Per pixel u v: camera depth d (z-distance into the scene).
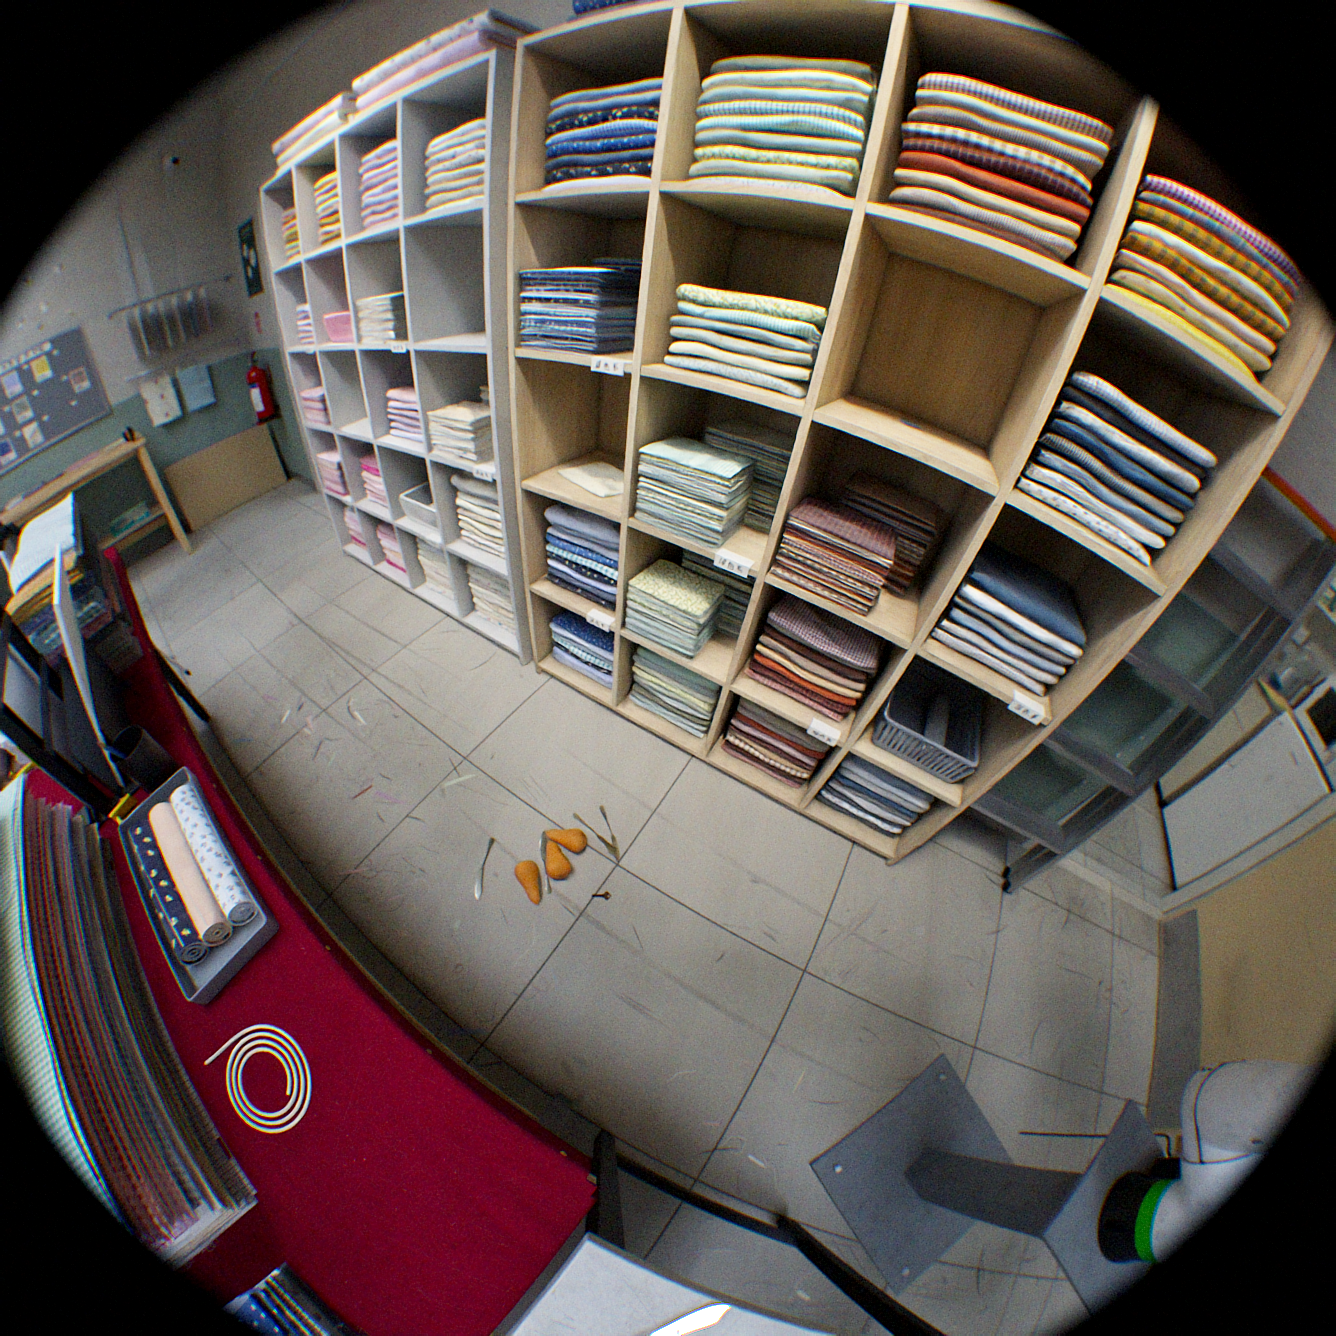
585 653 1.530
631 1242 0.576
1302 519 0.383
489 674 1.638
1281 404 0.222
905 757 1.057
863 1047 0.921
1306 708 0.774
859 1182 0.670
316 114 0.526
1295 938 0.492
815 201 0.433
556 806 1.323
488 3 0.389
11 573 0.339
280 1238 0.154
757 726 1.294
